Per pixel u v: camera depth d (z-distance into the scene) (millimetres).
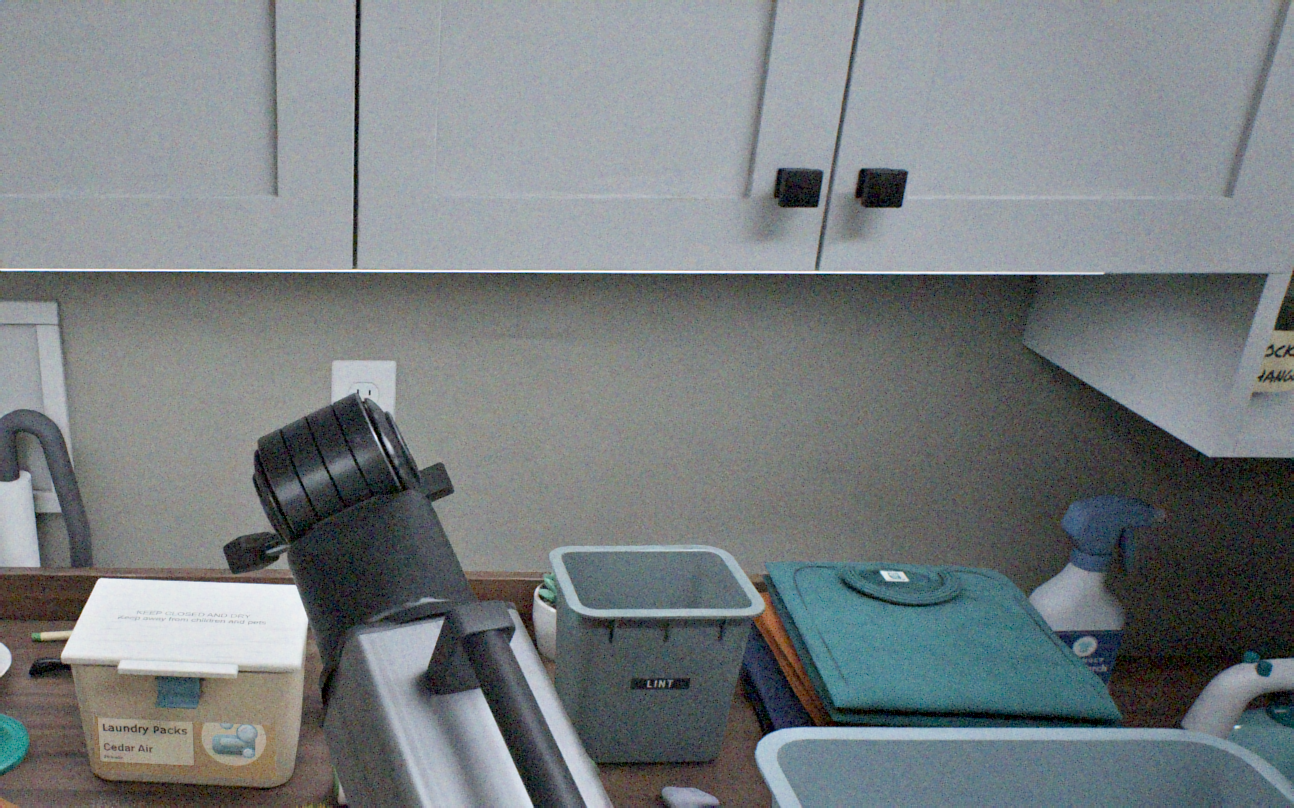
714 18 876
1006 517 1380
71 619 1361
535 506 1391
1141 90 887
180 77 903
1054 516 1378
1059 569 1405
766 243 932
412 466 526
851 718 1039
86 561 1374
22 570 1346
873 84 883
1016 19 870
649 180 923
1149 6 864
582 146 915
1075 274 1202
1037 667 1070
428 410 1347
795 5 863
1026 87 889
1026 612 1158
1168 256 928
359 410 520
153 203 933
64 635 1322
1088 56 879
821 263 937
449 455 1369
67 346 1329
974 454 1350
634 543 1407
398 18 874
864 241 930
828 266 938
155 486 1394
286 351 1324
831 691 1050
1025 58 881
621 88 897
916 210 919
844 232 927
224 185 934
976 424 1336
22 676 1262
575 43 885
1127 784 954
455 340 1314
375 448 511
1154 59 879
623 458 1364
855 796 960
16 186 939
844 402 1330
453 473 1377
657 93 898
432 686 433
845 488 1371
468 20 881
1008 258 932
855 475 1365
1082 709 1016
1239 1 862
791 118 895
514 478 1378
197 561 1432
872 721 1037
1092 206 914
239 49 894
